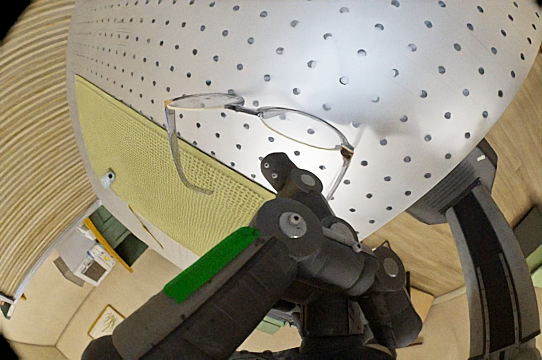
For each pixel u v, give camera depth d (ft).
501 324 0.545
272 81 0.435
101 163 1.095
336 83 0.392
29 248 0.727
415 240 3.763
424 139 0.392
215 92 0.499
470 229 1.579
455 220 1.895
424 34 0.242
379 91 0.369
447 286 4.423
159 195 0.969
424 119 0.364
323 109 0.442
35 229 0.837
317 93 0.422
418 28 0.238
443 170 0.415
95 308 3.744
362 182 0.531
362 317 0.182
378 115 0.404
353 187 0.551
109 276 4.927
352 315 0.172
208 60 0.438
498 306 0.706
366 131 0.439
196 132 0.615
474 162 1.669
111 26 0.385
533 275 1.235
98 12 0.320
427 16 0.208
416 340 4.294
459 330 3.088
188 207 0.919
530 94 1.032
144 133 0.697
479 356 0.497
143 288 5.376
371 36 0.294
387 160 0.464
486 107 0.268
